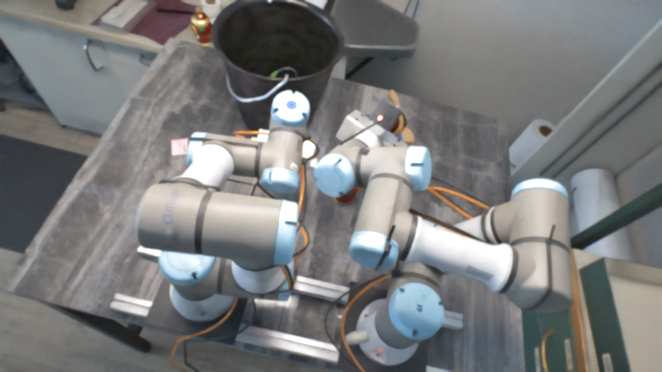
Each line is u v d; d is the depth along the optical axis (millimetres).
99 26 1309
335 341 801
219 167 549
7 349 1463
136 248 841
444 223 561
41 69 1584
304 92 885
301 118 624
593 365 902
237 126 1057
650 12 1465
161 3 1417
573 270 1032
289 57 1083
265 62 1086
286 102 627
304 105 631
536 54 1715
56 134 1994
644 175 1543
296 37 1032
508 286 462
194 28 1272
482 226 569
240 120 1070
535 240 480
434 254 472
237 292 627
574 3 1498
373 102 1182
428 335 599
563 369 974
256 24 989
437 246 471
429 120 1177
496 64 1800
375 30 1365
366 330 735
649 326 974
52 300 761
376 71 1975
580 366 917
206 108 1075
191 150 596
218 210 410
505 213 543
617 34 1563
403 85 2016
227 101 1099
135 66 1464
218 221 406
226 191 947
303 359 774
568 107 1919
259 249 413
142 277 811
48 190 1821
